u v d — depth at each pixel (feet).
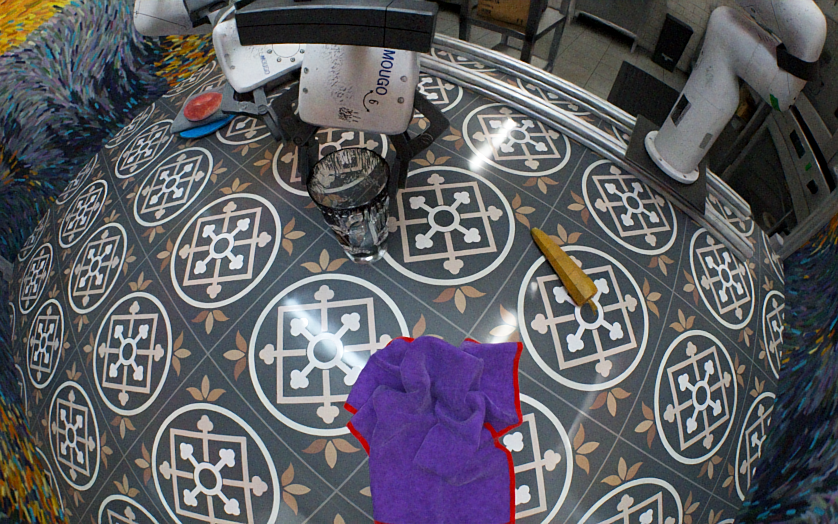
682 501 0.685
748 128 2.534
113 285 1.280
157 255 1.360
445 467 0.815
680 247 1.270
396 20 0.471
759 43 0.516
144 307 1.218
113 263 1.349
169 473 0.852
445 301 1.206
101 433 0.887
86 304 1.223
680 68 7.086
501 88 1.729
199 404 1.012
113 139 2.008
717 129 1.006
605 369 1.031
